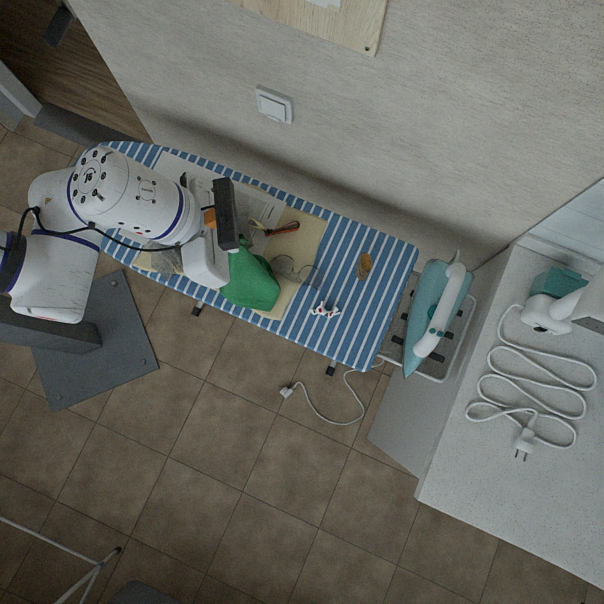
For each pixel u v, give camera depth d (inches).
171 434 73.80
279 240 43.42
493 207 39.57
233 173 44.69
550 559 37.56
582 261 40.33
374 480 72.36
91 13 37.96
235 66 36.24
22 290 26.43
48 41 32.67
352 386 75.00
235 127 45.71
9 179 81.88
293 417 74.16
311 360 75.80
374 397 74.67
